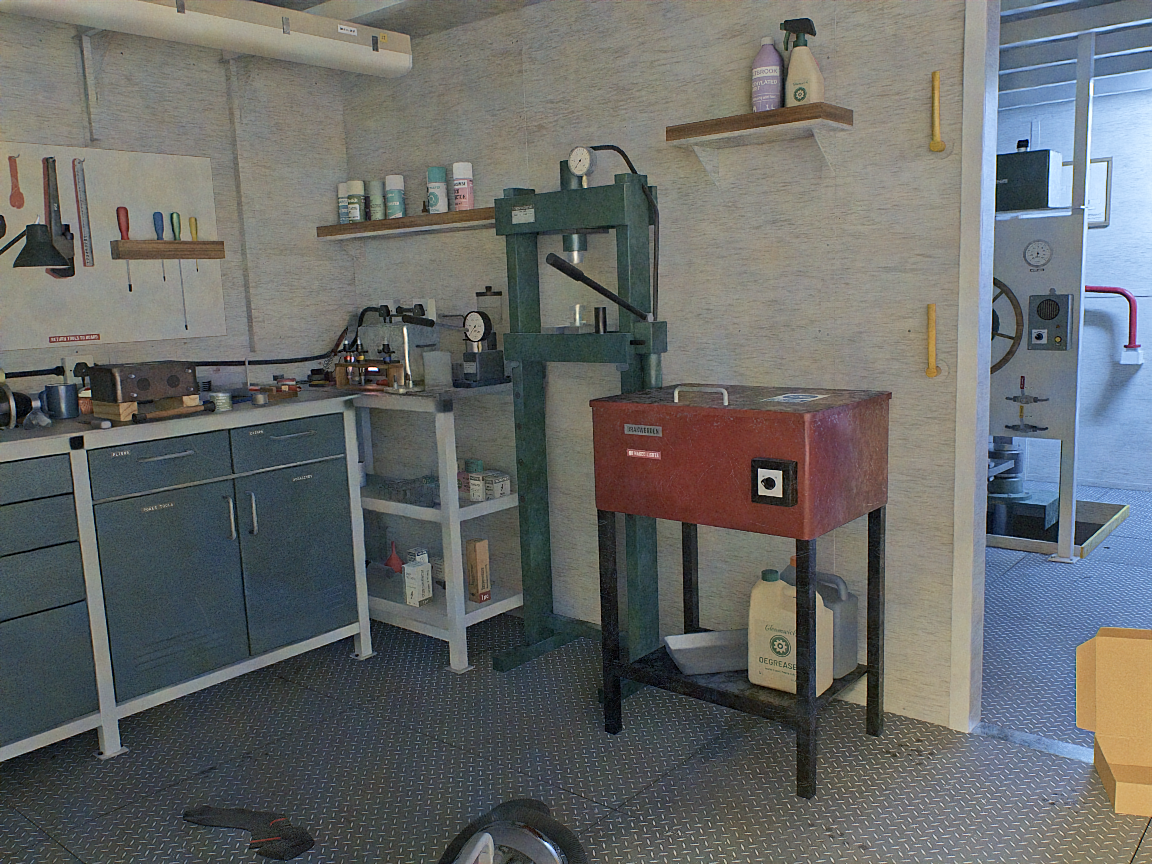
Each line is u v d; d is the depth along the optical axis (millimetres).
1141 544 4229
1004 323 4066
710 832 2148
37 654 2460
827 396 2382
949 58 2362
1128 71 4241
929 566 2574
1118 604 3491
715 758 2480
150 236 3268
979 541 2520
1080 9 3472
